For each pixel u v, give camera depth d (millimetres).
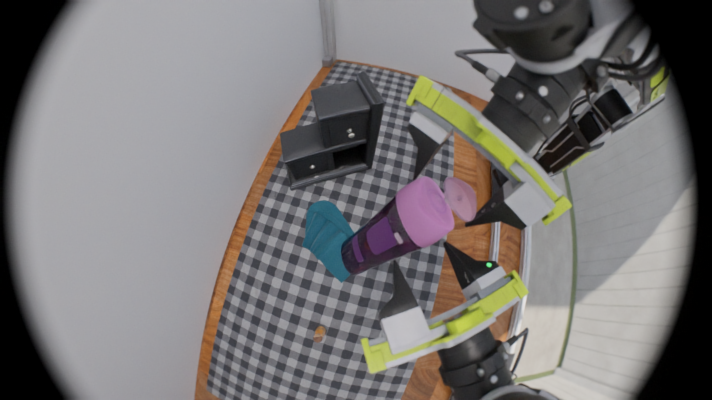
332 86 322
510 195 127
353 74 638
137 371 131
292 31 386
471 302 147
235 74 289
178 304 269
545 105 71
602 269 766
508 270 405
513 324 338
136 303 168
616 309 478
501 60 432
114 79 88
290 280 406
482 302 140
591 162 1072
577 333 776
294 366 336
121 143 128
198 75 211
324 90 317
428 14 399
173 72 165
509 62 422
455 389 94
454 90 627
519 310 348
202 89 232
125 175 145
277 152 518
